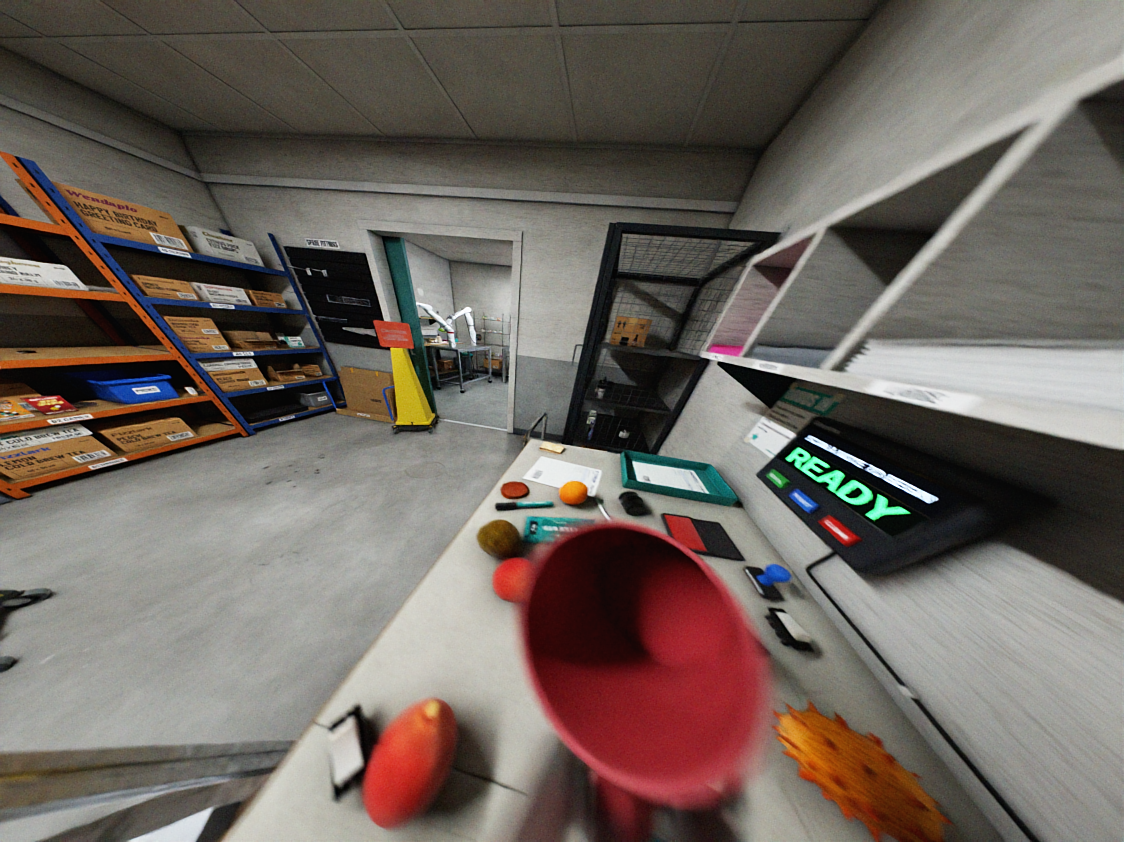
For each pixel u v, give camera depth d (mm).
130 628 821
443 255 3984
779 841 207
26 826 511
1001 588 253
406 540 1254
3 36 1077
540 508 558
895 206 267
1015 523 256
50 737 612
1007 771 225
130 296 1366
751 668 64
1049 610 227
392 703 256
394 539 1252
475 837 194
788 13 721
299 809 197
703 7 729
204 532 1175
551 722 70
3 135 1176
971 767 239
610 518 552
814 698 297
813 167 783
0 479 1178
